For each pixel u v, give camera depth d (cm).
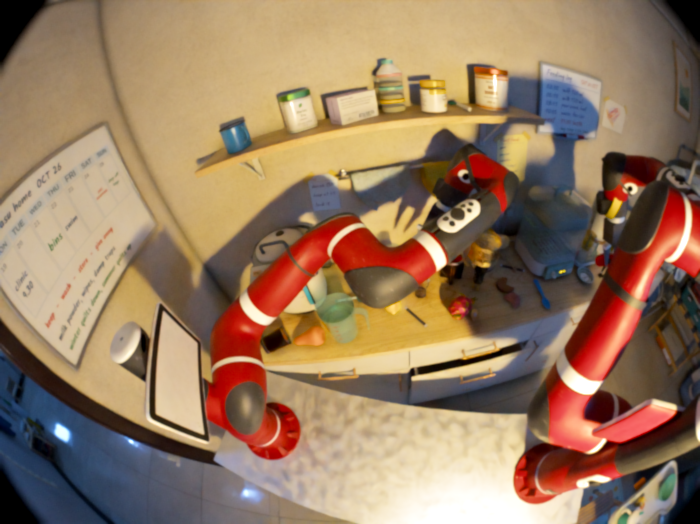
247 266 115.2
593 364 25.0
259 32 50.2
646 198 17.0
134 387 55.5
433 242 48.0
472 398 134.6
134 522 65.9
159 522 75.3
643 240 17.5
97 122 44.6
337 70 62.2
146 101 56.6
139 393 56.7
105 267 53.2
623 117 59.9
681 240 12.4
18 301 19.1
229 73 58.1
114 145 54.2
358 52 58.4
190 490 102.9
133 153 65.9
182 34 43.8
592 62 47.1
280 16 47.5
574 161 81.6
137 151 67.9
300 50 56.5
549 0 33.9
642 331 117.7
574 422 27.9
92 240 48.3
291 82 63.6
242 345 54.4
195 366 45.0
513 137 77.2
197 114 65.5
